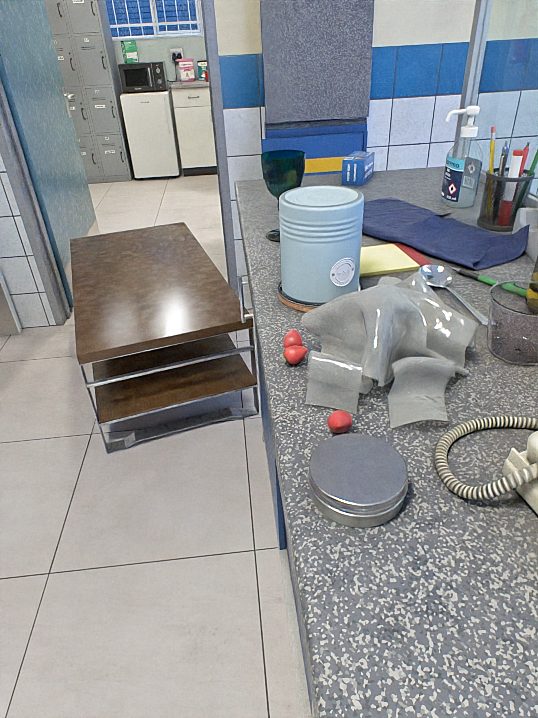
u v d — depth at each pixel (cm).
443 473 41.9
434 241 88.2
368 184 124.3
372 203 109.7
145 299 189.7
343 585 34.8
